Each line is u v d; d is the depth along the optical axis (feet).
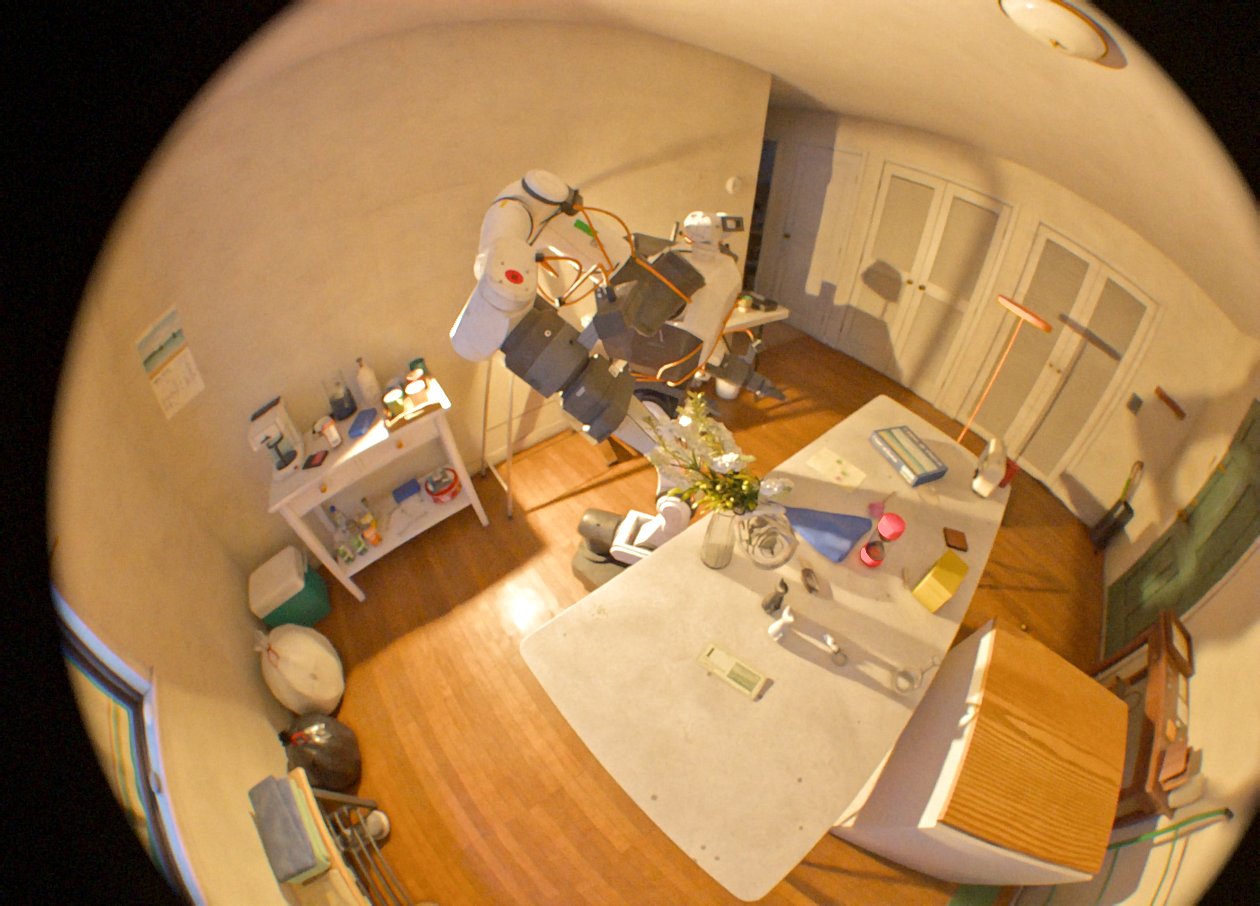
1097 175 2.370
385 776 3.309
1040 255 5.803
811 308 12.173
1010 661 2.581
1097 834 1.232
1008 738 2.113
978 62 1.562
